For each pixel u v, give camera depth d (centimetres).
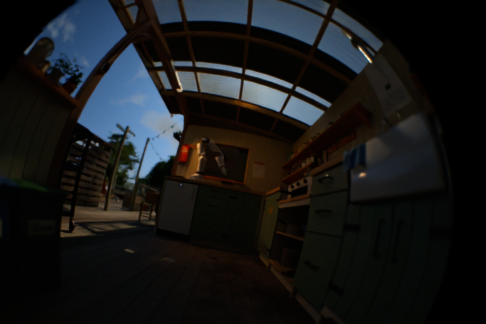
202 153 245.5
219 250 220.6
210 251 204.9
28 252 26.8
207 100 254.7
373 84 41.7
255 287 108.2
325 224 73.2
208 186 232.9
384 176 30.1
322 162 167.3
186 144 288.9
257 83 161.8
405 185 19.5
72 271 60.7
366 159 40.1
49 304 28.3
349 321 31.6
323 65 86.8
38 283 29.3
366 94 64.9
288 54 104.1
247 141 286.7
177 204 234.4
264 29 79.6
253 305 80.2
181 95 220.6
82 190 299.2
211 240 228.6
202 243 235.0
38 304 23.3
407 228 18.8
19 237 23.2
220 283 108.4
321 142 151.0
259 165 282.8
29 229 28.3
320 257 70.6
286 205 140.8
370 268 33.0
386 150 27.5
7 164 22.2
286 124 247.7
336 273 53.0
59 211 44.7
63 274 53.1
